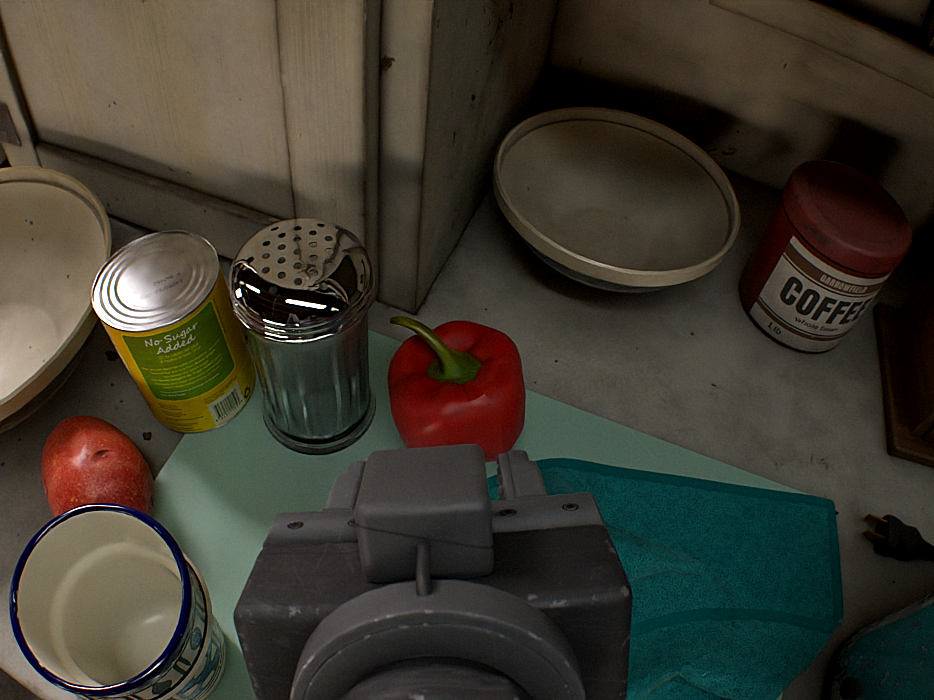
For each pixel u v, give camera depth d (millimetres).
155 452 417
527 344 493
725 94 579
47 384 353
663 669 339
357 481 238
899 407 474
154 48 377
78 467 342
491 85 468
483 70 435
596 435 450
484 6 384
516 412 387
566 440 446
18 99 453
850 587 399
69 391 435
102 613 313
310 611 155
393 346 478
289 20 323
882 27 468
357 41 320
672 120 621
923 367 462
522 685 145
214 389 402
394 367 399
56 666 243
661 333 510
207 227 481
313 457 423
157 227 506
